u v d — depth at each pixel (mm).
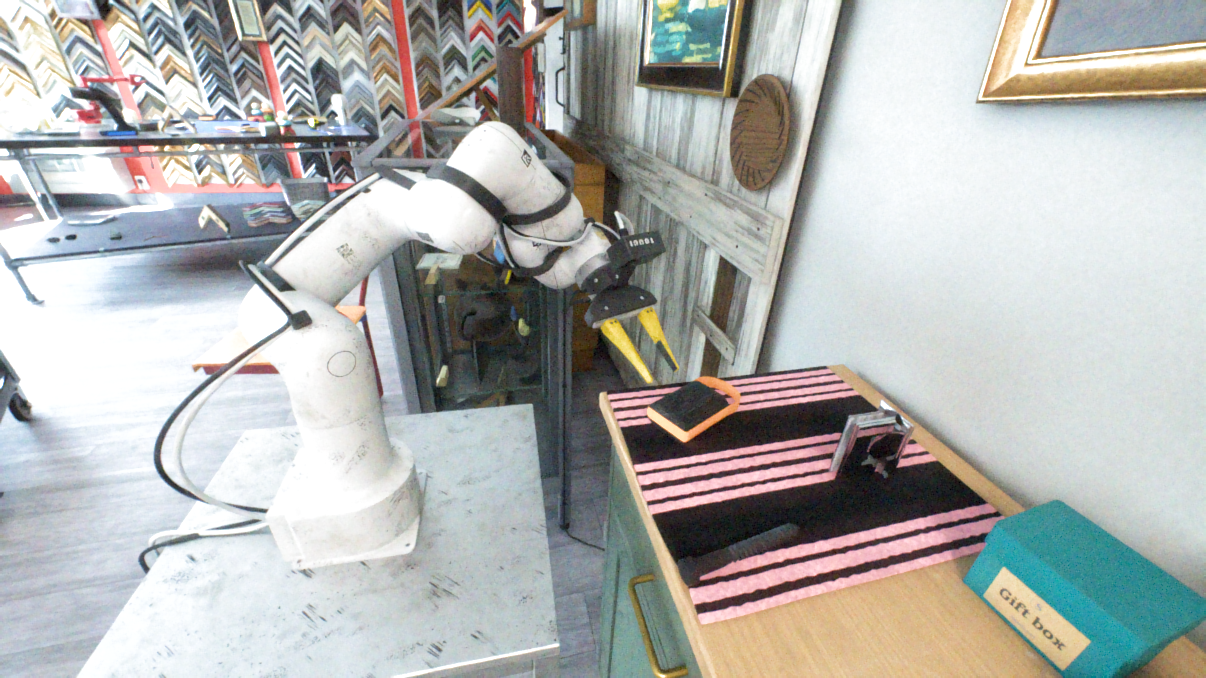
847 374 807
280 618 476
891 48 716
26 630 1175
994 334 603
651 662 509
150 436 1782
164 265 3195
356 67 4282
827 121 858
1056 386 541
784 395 738
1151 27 432
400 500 543
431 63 4418
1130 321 474
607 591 900
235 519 575
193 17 3854
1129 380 478
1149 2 431
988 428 620
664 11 1358
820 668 398
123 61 3868
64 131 2485
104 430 1798
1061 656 400
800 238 958
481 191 517
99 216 3228
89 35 3751
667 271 1549
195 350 2308
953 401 665
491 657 455
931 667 403
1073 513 451
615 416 677
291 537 515
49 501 1508
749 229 1006
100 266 3128
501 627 479
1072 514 450
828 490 569
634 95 1732
